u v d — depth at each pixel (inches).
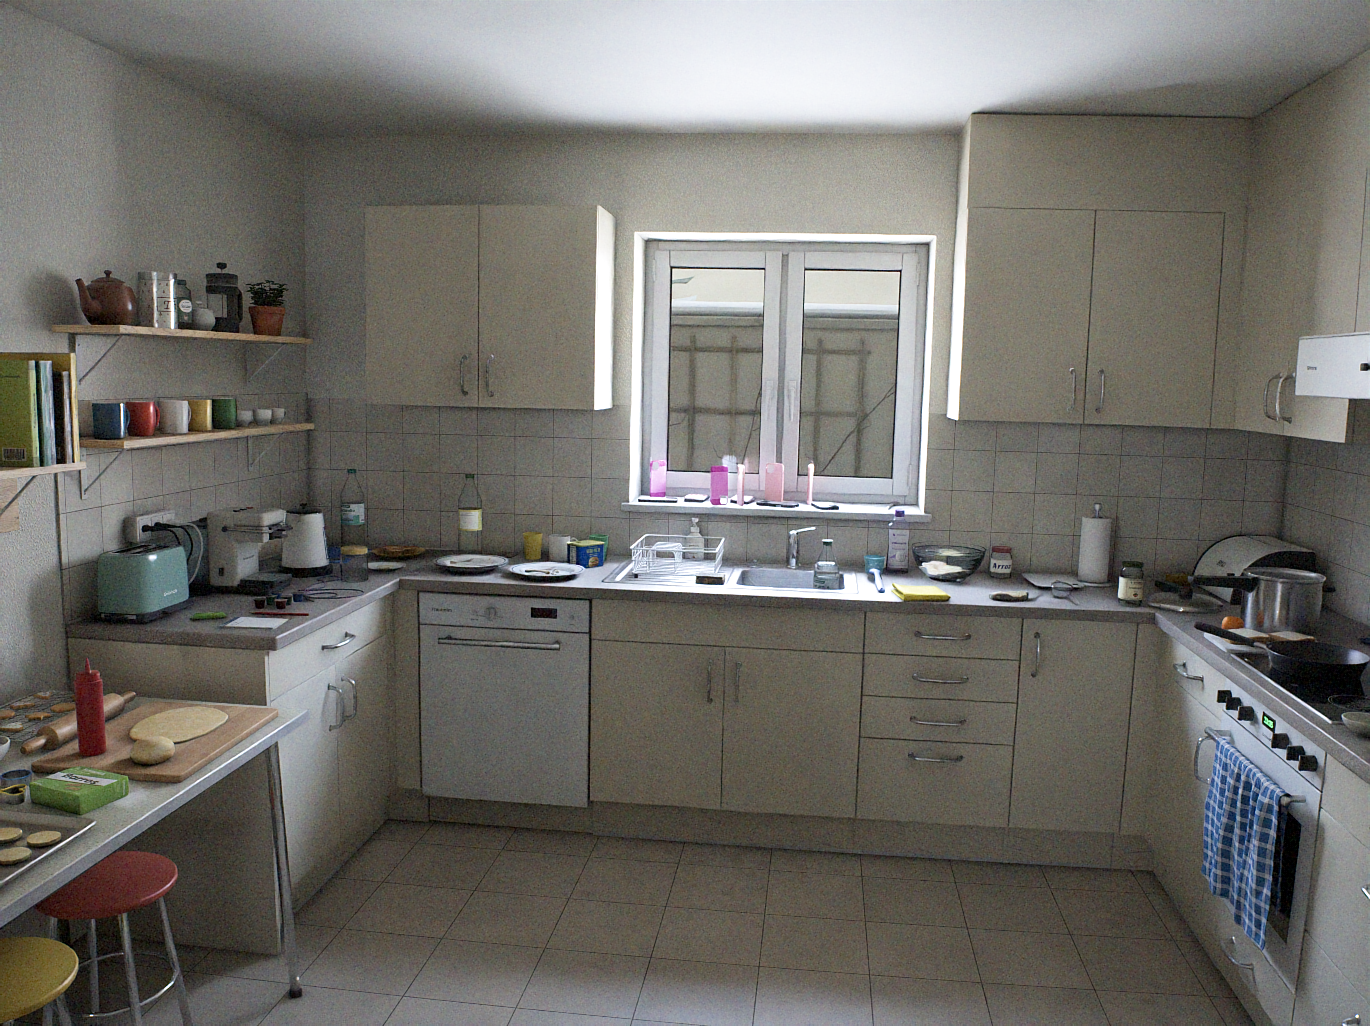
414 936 120.40
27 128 104.51
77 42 110.94
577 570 147.77
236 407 134.54
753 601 138.23
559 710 144.42
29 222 105.64
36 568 108.96
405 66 123.25
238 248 145.54
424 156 160.68
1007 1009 108.47
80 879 93.00
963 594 141.35
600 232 147.80
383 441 166.60
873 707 139.53
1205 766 116.70
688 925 124.69
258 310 142.93
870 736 140.05
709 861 141.58
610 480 163.17
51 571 111.24
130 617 113.92
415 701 146.86
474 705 145.75
